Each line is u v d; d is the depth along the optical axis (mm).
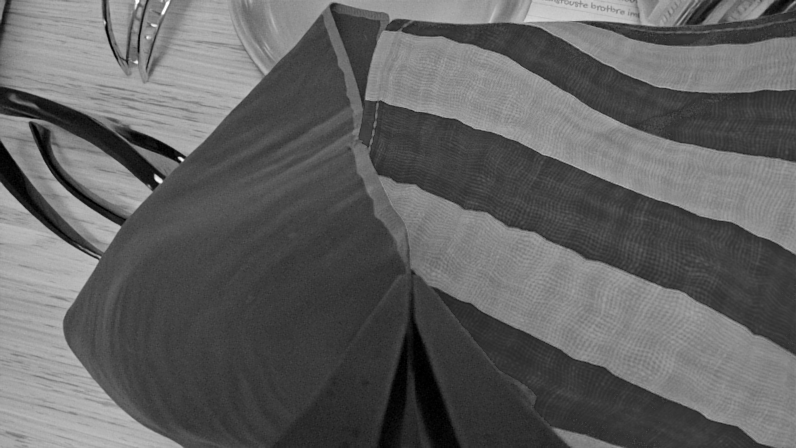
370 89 177
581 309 132
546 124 152
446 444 72
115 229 308
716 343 124
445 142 161
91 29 324
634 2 288
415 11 291
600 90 162
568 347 133
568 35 174
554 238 138
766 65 156
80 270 307
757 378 128
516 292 138
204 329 149
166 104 313
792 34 160
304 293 134
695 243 129
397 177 171
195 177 217
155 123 312
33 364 304
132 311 167
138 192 309
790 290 134
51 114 255
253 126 233
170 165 275
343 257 134
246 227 164
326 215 149
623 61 173
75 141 317
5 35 331
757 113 148
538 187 145
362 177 157
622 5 288
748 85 155
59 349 303
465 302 143
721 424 131
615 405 134
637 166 145
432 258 152
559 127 152
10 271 312
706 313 123
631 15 287
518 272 139
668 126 154
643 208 136
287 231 153
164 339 158
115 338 171
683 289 125
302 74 245
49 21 329
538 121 153
